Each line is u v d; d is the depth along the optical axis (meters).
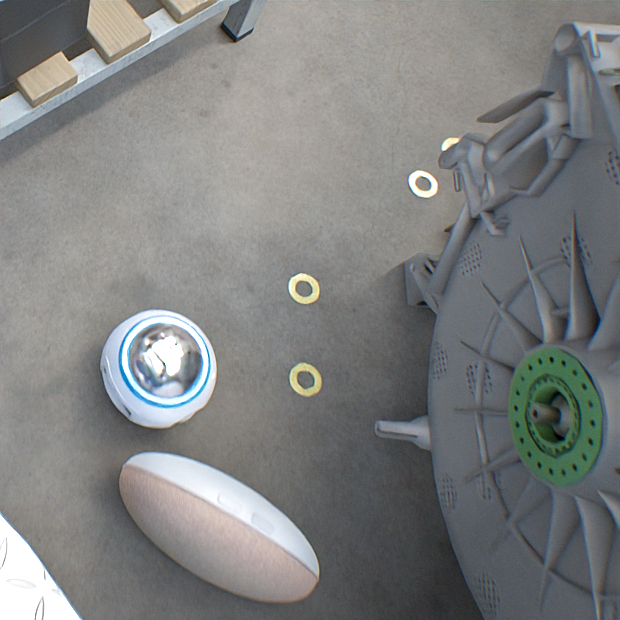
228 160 0.899
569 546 0.530
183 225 0.864
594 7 1.009
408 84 0.950
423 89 0.948
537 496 0.564
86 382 0.790
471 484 0.637
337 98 0.939
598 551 0.495
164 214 0.869
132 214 0.867
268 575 0.604
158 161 0.896
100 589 0.714
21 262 0.840
